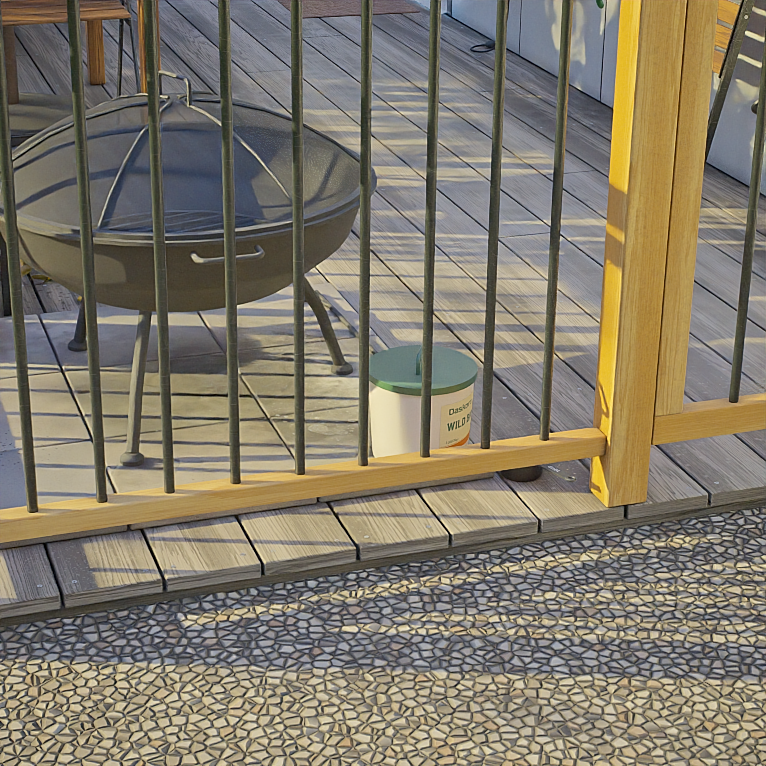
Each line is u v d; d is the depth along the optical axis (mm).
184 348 3283
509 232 3985
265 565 2593
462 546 2706
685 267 2652
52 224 2691
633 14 2470
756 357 3330
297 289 2469
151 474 2804
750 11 4022
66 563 2580
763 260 3833
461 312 3525
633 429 2714
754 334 3436
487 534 2701
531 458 2692
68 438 2921
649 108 2507
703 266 3792
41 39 5710
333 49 5629
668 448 2961
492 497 2789
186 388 3115
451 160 4504
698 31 2506
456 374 2798
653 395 2702
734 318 3513
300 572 2629
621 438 2713
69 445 2897
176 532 2671
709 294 3636
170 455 2503
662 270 2620
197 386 3124
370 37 2360
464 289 3645
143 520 2516
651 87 2496
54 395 3080
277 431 2967
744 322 2738
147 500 2508
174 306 2804
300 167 2399
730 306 3584
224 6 2278
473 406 3108
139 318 2837
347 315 3448
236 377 2490
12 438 2919
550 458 2704
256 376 3168
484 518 2724
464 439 2836
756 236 3981
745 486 2835
